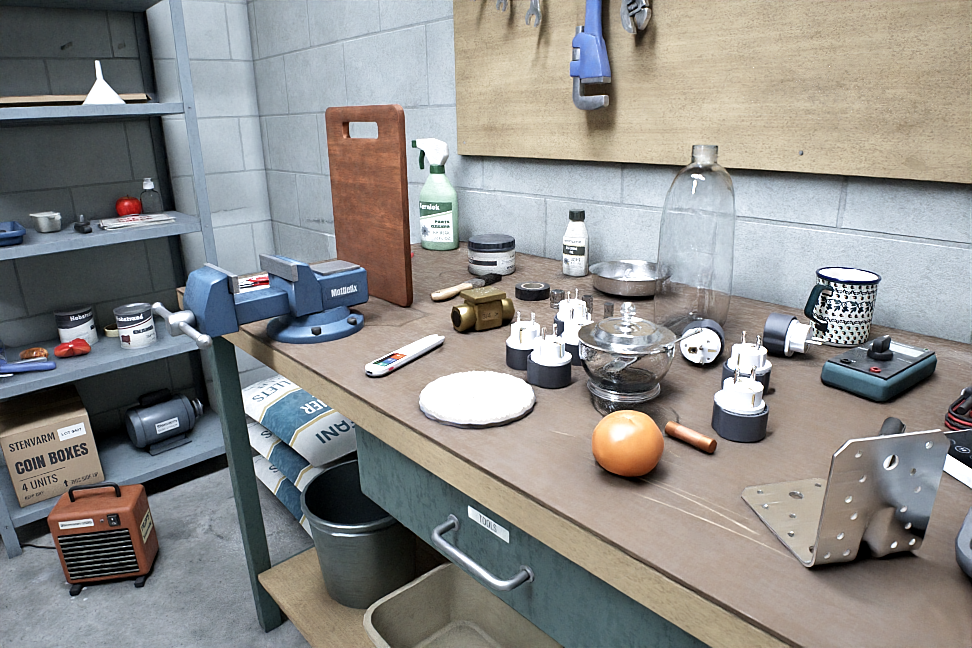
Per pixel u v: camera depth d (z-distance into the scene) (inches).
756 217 39.95
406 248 39.56
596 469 21.78
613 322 27.77
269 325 36.30
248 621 59.28
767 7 35.60
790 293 39.41
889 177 33.01
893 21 31.07
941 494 19.55
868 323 31.90
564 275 48.39
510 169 55.59
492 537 24.16
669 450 22.88
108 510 61.23
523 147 52.76
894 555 16.91
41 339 78.85
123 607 60.90
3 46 69.18
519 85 51.46
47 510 69.63
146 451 81.92
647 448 20.31
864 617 14.82
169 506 77.73
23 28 70.08
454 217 57.41
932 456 15.64
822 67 34.20
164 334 80.20
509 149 54.03
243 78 89.18
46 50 72.19
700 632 16.36
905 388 26.76
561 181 51.52
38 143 73.89
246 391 78.05
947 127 30.43
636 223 46.99
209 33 84.55
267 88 87.80
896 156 32.50
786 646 14.49
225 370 49.47
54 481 71.17
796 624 14.74
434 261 54.08
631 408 26.10
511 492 21.21
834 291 31.72
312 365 31.65
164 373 90.92
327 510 55.62
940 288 32.99
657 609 17.35
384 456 29.36
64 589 63.21
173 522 74.53
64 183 76.81
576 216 46.57
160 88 81.97
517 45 50.60
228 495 80.05
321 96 77.10
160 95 82.17
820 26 33.74
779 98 36.38
